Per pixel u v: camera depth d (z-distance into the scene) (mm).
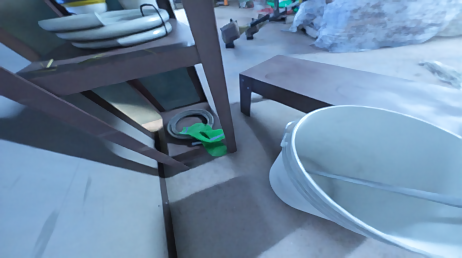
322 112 286
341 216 172
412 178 262
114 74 172
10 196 167
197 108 692
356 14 1121
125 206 314
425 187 239
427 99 358
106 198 281
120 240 265
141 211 352
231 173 551
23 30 363
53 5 305
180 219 455
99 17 169
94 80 169
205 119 628
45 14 356
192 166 589
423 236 179
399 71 972
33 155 206
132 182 374
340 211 157
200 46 182
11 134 195
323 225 412
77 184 243
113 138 259
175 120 614
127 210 314
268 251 382
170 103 763
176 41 203
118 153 380
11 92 146
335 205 160
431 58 1062
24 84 144
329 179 490
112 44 201
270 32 2019
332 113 296
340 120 318
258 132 690
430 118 314
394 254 358
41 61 190
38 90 153
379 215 270
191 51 186
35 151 211
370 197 328
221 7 5160
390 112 257
